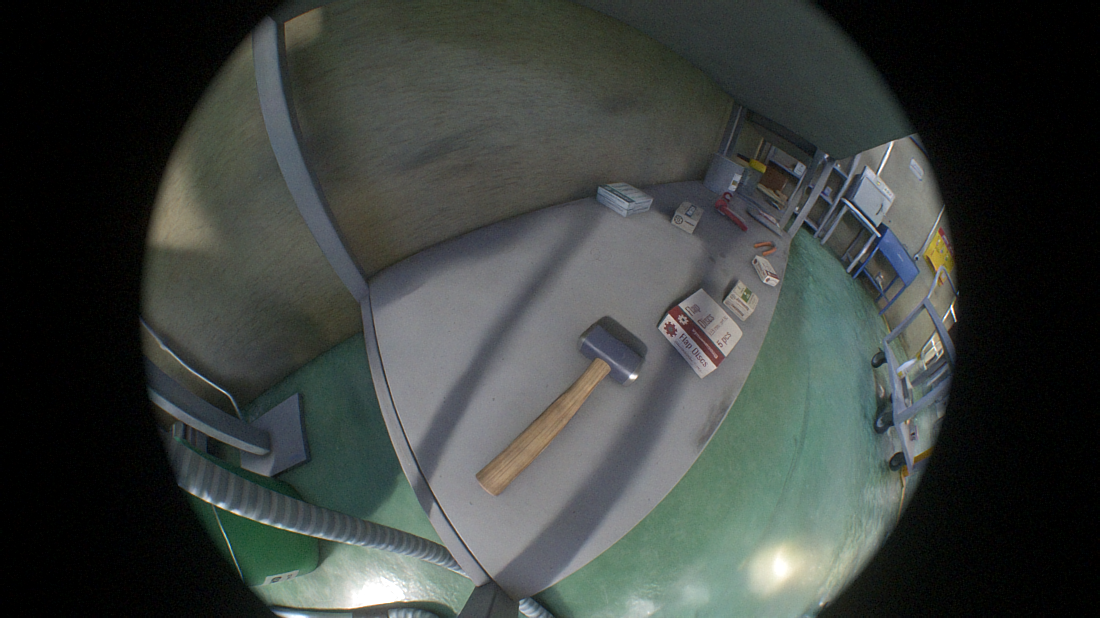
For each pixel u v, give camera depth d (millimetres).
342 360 477
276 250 252
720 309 352
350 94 184
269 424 288
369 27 103
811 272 975
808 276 929
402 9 106
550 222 557
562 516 202
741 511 287
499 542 176
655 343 356
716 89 607
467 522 187
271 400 345
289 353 386
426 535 270
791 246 1160
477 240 498
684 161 913
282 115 97
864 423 306
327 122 191
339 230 305
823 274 1010
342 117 205
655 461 243
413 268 435
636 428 272
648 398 299
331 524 91
